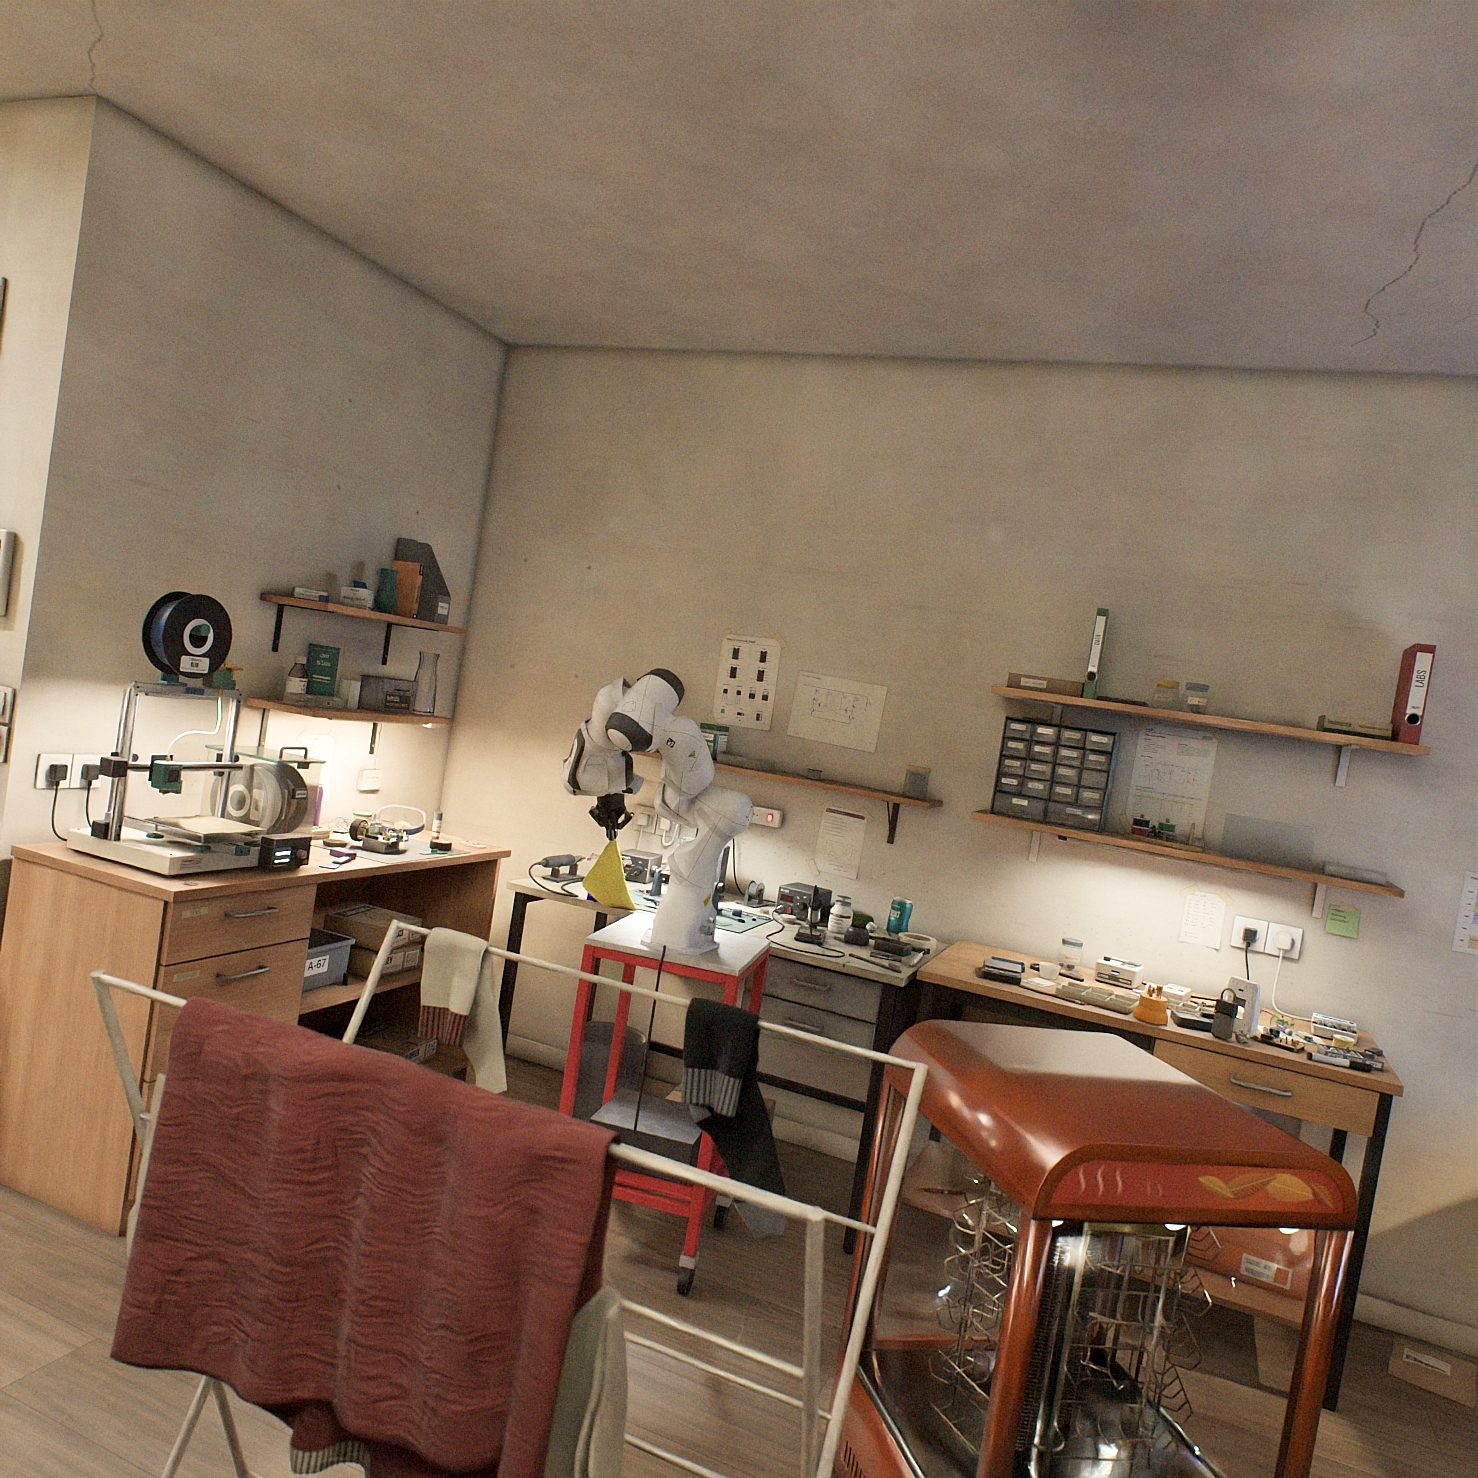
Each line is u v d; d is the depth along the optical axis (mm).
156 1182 1024
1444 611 2975
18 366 2645
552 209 2809
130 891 2496
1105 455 3305
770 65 2019
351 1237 961
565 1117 899
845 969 2927
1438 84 1780
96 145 2582
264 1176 978
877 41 1897
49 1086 2579
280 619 3304
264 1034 1002
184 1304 1014
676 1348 2398
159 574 2913
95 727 2815
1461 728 2955
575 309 3564
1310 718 3089
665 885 3658
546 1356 867
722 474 3763
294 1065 972
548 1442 878
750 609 3715
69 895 2567
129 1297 1026
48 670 2677
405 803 3974
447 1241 909
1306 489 3104
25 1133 2605
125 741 2594
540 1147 881
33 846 2652
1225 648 3173
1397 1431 2510
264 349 3105
